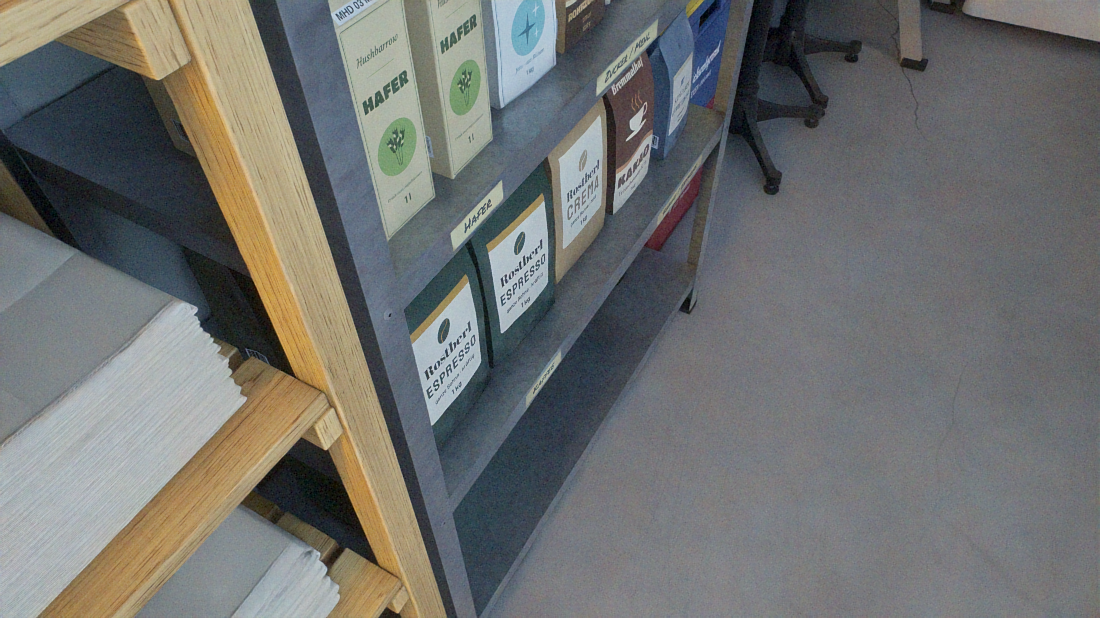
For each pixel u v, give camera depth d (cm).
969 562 134.0
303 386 59.2
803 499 142.1
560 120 76.2
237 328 93.4
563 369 147.5
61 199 82.1
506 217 86.4
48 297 50.3
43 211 80.5
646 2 89.3
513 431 138.5
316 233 49.8
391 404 68.4
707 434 151.5
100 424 47.1
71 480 46.7
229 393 56.0
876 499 141.9
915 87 228.2
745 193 198.7
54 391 45.3
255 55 40.3
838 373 160.7
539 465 133.9
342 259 55.1
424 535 89.2
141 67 36.4
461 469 90.5
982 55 238.4
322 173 48.9
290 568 73.2
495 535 125.6
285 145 44.5
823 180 201.5
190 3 36.0
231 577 72.9
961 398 156.2
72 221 84.0
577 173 100.2
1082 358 162.3
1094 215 190.6
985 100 223.0
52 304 49.9
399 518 77.5
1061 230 187.4
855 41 234.9
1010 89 226.3
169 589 72.5
